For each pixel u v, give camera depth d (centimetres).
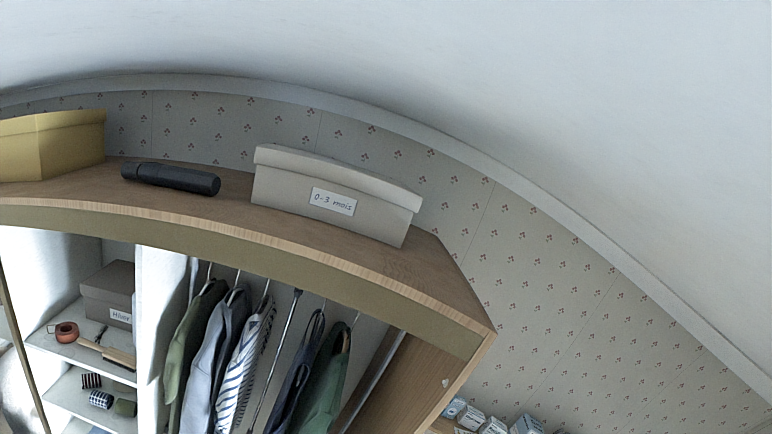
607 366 52.6
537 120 12.7
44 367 130.8
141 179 63.8
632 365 44.7
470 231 63.7
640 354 40.9
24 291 103.3
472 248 66.6
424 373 60.3
